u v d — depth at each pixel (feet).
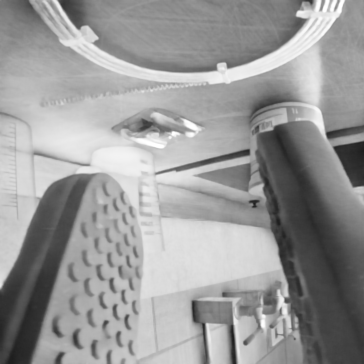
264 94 1.244
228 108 1.349
